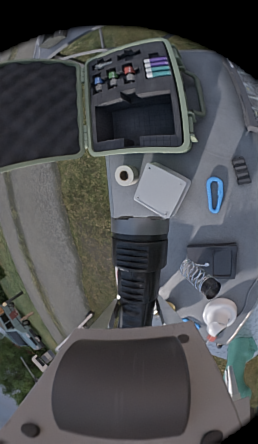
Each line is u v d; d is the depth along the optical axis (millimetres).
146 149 246
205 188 283
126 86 193
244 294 301
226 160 224
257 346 443
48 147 273
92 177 1190
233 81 93
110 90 214
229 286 327
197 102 190
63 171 1353
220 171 244
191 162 276
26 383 7768
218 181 252
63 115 258
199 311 417
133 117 282
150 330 75
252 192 214
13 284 6088
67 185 1401
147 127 279
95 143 304
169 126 250
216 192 271
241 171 205
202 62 103
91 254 1608
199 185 289
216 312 340
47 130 259
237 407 85
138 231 124
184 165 289
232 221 271
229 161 221
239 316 327
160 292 486
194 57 102
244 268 285
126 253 138
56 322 3880
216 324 310
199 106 183
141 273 138
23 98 181
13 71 122
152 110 249
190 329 67
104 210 1267
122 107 269
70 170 1296
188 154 271
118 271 155
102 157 1053
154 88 170
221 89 133
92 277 1779
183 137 214
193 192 305
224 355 609
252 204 224
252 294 284
